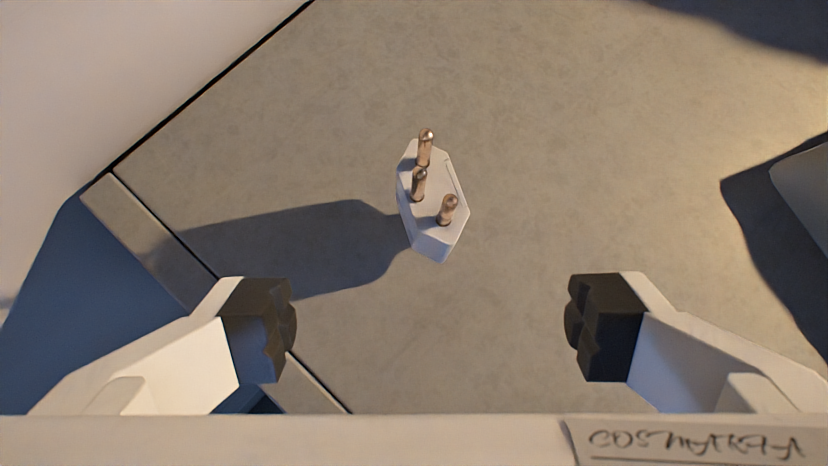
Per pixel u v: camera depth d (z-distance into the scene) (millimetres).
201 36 168
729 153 183
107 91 154
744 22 200
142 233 166
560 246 171
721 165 182
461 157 179
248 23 182
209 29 169
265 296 89
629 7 199
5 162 143
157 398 75
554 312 165
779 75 193
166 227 169
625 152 182
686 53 194
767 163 183
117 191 170
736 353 69
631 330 83
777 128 187
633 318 82
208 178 172
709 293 169
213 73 186
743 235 175
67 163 162
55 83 138
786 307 168
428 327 162
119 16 139
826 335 166
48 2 121
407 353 159
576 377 159
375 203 172
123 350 74
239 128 178
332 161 176
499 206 174
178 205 169
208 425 50
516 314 164
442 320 162
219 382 86
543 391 158
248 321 84
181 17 156
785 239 175
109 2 133
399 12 194
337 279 165
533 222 173
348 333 160
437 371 158
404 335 161
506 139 181
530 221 173
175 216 168
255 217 169
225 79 183
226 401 694
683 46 195
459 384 157
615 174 179
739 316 167
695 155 183
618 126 184
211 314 84
